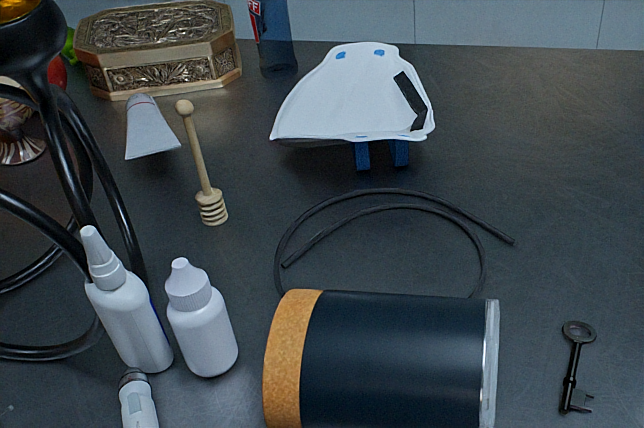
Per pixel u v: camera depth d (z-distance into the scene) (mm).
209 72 690
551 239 539
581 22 2150
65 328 457
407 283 498
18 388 421
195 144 496
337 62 646
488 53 774
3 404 412
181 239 527
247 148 621
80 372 431
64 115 471
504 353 452
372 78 645
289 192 574
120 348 415
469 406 346
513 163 615
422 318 362
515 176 600
